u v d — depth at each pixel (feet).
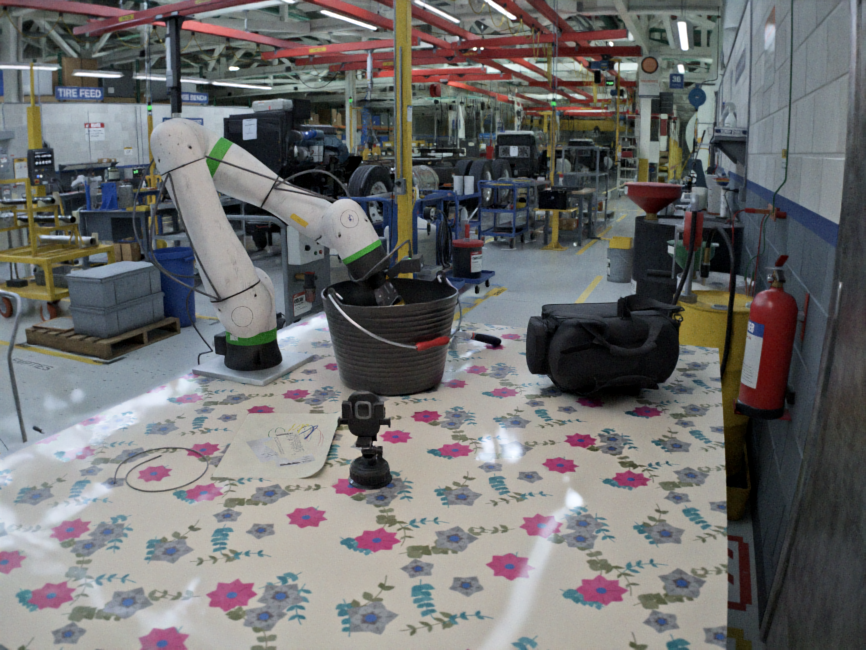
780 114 8.670
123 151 45.487
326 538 3.163
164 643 2.381
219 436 4.301
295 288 12.496
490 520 3.325
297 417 4.625
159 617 2.531
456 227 22.785
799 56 6.916
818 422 5.071
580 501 3.489
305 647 2.410
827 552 4.146
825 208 5.359
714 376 5.389
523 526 3.264
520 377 5.430
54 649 2.272
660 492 3.550
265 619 2.563
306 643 2.433
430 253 18.255
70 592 2.634
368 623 2.559
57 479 3.633
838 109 4.877
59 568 2.797
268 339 5.506
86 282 14.412
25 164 37.732
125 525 3.203
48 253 17.622
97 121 42.816
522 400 4.935
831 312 4.882
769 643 5.452
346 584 2.810
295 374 5.515
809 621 4.231
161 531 3.169
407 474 3.817
